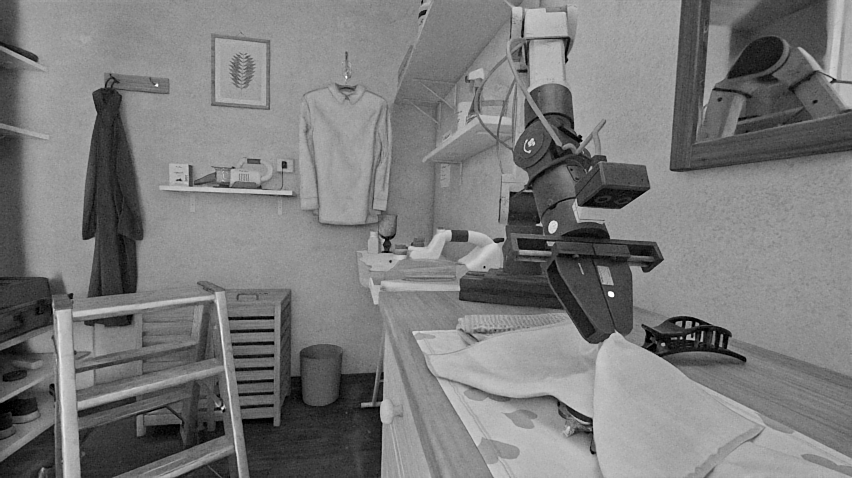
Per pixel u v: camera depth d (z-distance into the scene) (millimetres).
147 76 1983
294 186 2176
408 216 2315
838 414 303
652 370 278
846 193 392
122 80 1962
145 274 2058
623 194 309
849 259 388
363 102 2036
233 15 2057
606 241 358
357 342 2306
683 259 582
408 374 357
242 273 2153
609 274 336
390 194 2285
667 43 619
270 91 2118
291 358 2236
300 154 1981
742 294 493
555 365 366
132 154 2008
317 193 2012
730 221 511
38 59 1878
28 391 1965
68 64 1927
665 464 203
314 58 2151
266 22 2091
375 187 2080
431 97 2118
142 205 2033
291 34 2120
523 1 1152
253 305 1776
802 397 331
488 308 619
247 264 2155
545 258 356
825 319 407
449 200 1972
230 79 2069
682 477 198
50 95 1921
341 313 2276
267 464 1554
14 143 1905
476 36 1387
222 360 1262
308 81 2153
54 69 1917
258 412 1815
